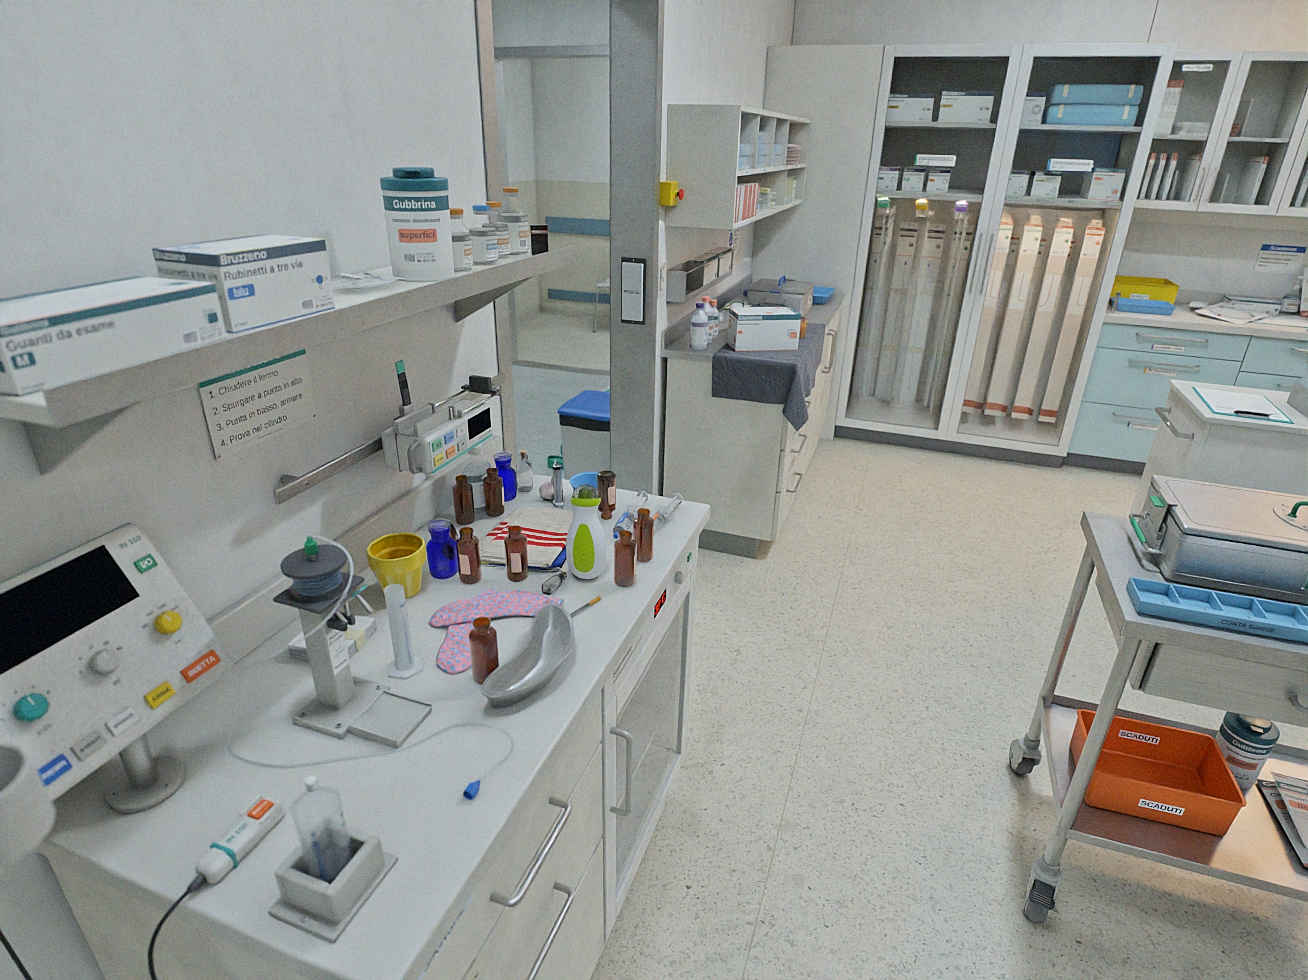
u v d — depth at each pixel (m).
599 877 1.435
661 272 2.855
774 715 2.391
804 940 1.713
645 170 2.644
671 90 2.673
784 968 1.653
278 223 1.154
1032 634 2.817
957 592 3.074
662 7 2.450
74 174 0.866
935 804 2.078
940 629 2.835
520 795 0.965
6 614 0.814
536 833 1.085
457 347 1.670
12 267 0.821
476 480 1.640
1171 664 1.435
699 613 2.900
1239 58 3.494
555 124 6.977
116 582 0.917
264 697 1.119
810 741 2.290
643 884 1.836
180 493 1.069
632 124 2.597
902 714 2.406
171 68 0.953
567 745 1.148
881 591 3.069
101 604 0.895
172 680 0.935
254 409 1.164
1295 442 2.367
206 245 0.938
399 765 1.005
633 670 1.425
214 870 0.829
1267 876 1.567
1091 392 4.086
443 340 1.616
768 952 1.686
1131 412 4.056
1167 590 1.497
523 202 7.116
